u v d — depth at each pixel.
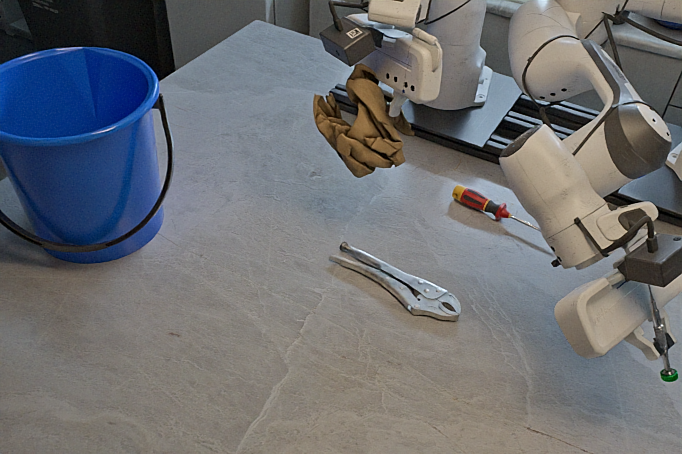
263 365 0.983
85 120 1.186
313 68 1.625
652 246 0.766
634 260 0.772
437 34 1.343
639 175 0.868
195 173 1.308
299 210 1.239
